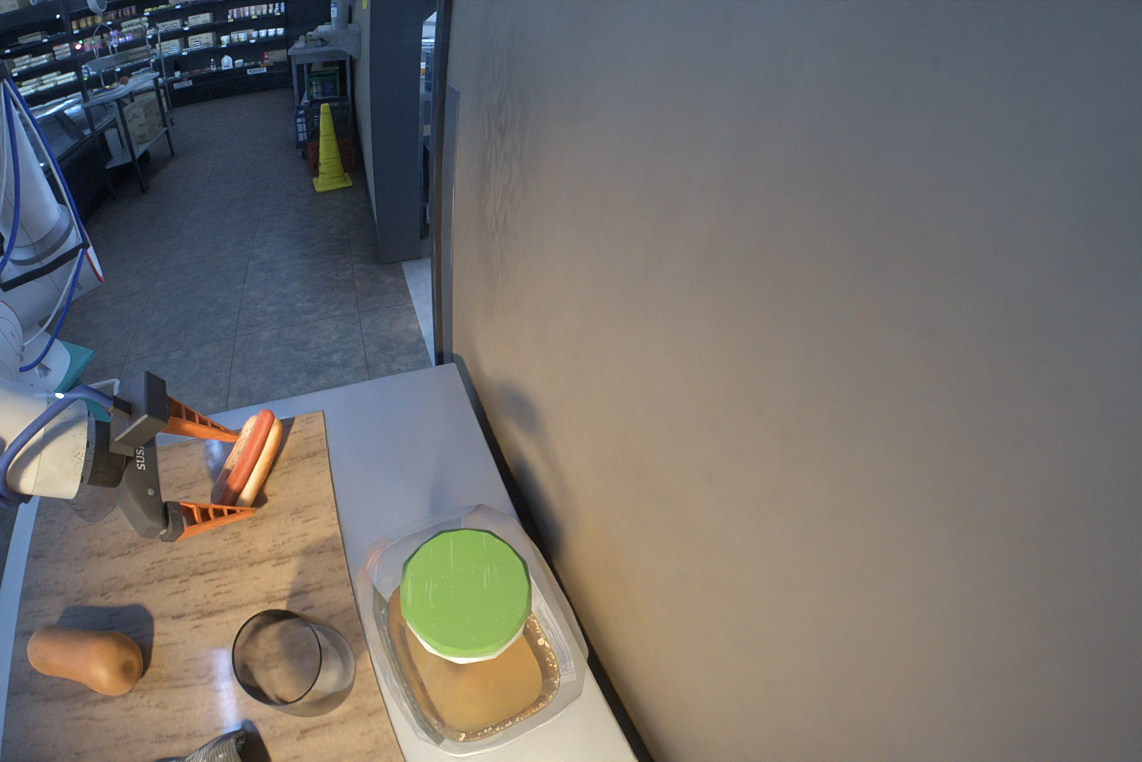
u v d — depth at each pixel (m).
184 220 2.218
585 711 0.301
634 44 0.167
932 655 0.091
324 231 2.320
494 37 0.305
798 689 0.147
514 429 0.462
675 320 0.191
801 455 0.140
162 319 1.601
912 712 0.095
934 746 0.083
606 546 0.308
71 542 0.263
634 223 0.203
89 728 0.162
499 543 0.140
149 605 0.261
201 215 2.284
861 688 0.116
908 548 0.102
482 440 0.486
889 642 0.107
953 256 0.081
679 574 0.225
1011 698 0.063
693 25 0.135
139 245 1.963
